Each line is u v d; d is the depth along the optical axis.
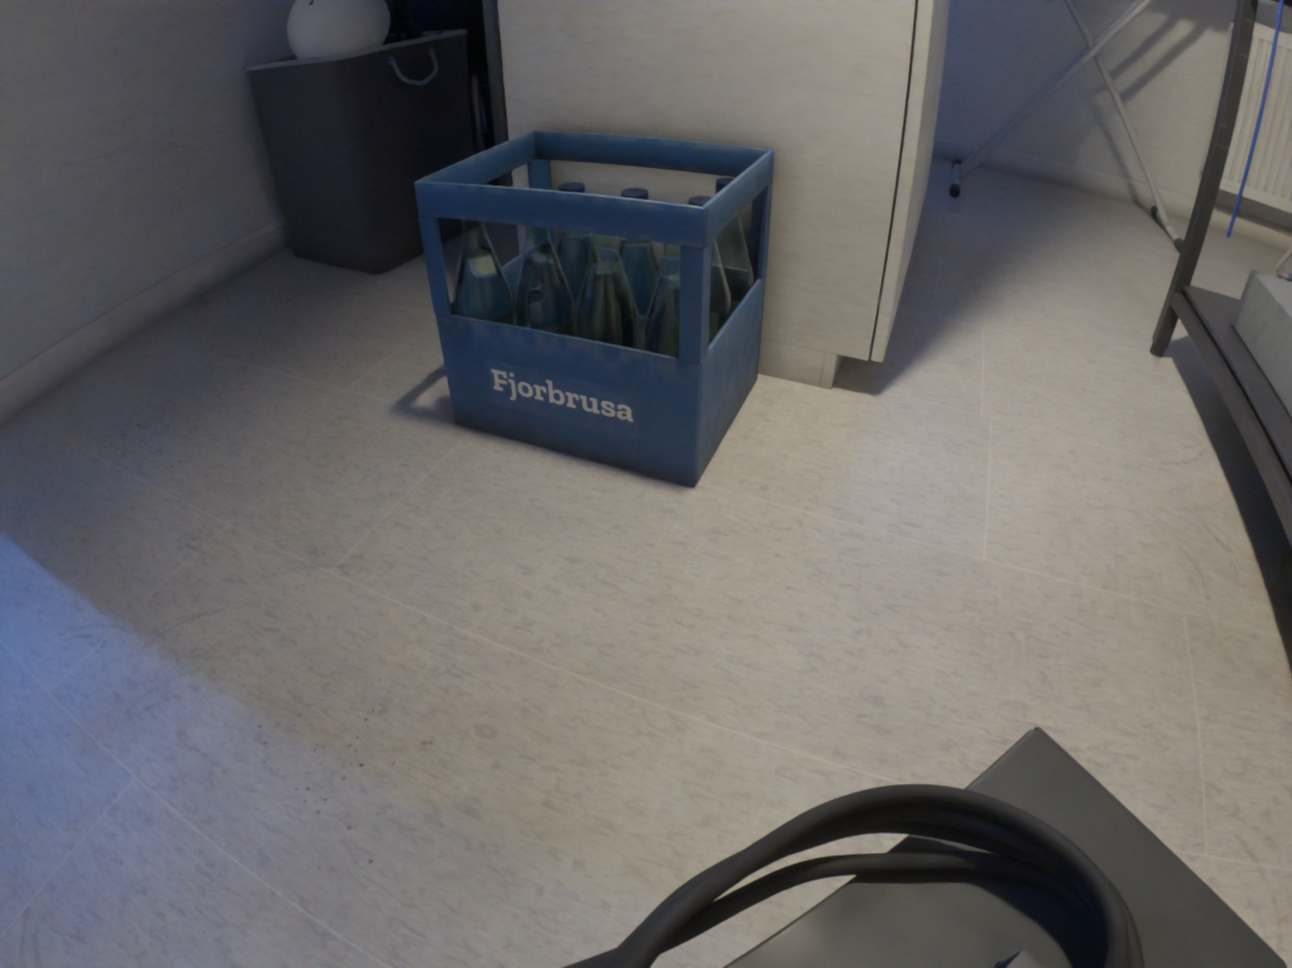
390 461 0.912
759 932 0.454
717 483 0.861
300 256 1.527
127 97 1.100
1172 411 0.969
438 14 1.461
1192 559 0.716
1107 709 0.574
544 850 0.512
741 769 0.565
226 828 0.511
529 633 0.688
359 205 1.319
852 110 0.780
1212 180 0.895
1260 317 0.800
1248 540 0.732
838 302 0.937
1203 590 0.676
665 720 0.607
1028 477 0.851
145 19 1.066
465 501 0.846
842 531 0.788
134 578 0.742
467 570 0.756
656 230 0.680
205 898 0.458
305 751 0.577
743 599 0.715
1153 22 1.593
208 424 0.999
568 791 0.554
